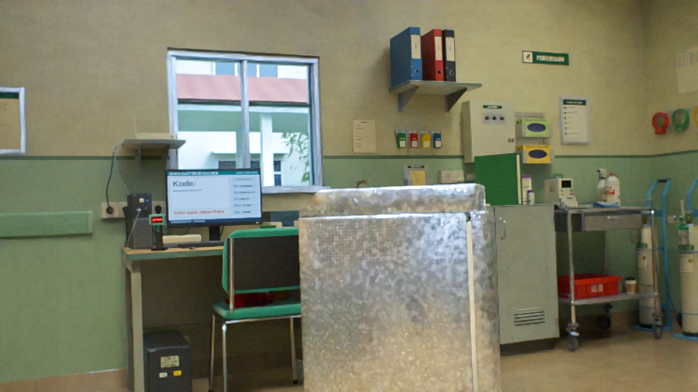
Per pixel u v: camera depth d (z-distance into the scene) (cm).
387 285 214.0
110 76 348.7
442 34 392.9
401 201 215.2
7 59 330.8
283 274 294.9
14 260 328.9
